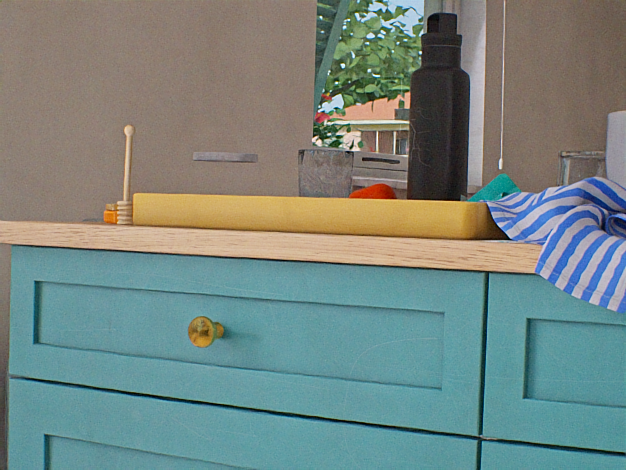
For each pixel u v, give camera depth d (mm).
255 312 1325
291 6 2903
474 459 1190
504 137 3883
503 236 1274
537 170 4103
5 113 2186
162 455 1388
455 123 1598
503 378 1175
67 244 1428
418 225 1240
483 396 1195
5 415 2152
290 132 2919
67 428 1449
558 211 1158
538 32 4078
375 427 1250
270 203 1327
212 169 2684
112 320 1423
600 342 1135
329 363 1280
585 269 1100
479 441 1192
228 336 1342
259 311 1322
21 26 2207
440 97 1594
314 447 1280
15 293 1490
